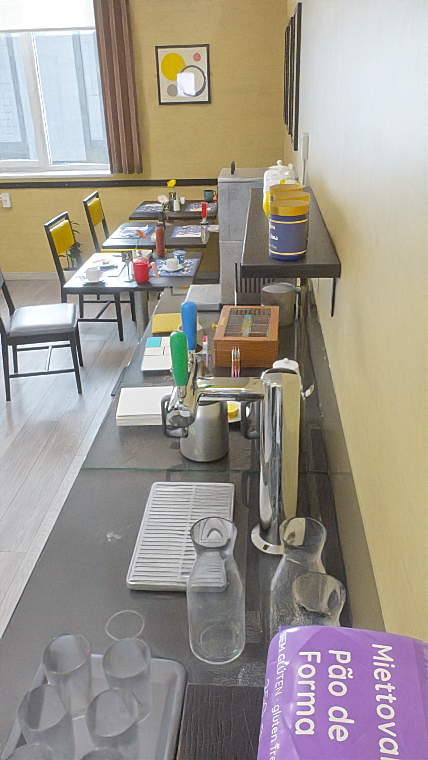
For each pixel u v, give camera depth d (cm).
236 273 242.7
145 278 336.4
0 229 588.8
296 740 30.1
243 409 148.9
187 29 503.5
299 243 131.5
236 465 153.8
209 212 502.8
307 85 241.0
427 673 33.4
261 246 143.9
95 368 418.9
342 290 127.9
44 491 296.0
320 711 31.2
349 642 34.9
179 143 542.9
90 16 501.8
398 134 74.8
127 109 523.6
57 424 352.8
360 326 103.6
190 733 38.3
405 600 69.6
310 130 223.2
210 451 152.3
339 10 136.5
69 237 460.8
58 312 384.2
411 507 67.0
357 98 108.7
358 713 31.0
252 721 38.9
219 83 519.4
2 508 285.2
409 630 67.6
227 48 507.5
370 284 94.0
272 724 31.6
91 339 465.3
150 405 173.9
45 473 309.5
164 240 422.7
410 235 68.3
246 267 130.9
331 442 146.9
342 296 127.9
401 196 73.0
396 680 32.7
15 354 409.8
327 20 163.3
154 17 501.3
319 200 184.0
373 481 90.3
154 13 500.1
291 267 130.2
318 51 191.0
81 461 318.2
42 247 593.8
